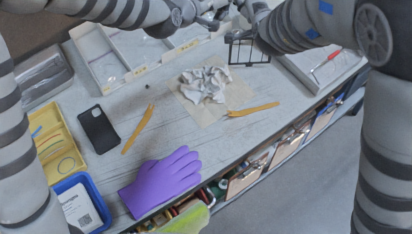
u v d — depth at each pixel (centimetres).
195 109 96.8
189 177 83.4
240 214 166.2
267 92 99.6
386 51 17.4
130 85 103.1
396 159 20.2
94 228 76.7
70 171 86.2
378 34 17.8
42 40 113.8
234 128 92.9
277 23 40.8
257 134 91.5
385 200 22.0
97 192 78.4
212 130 92.8
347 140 187.6
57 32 115.8
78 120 96.3
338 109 163.3
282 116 94.5
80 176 81.8
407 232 21.7
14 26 101.0
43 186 36.0
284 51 46.7
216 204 138.3
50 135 93.0
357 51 104.0
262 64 106.1
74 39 116.0
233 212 167.1
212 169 86.0
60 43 110.1
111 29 118.3
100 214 79.2
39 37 111.9
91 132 93.0
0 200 31.2
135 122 95.2
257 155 145.1
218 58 107.9
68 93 102.4
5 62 30.2
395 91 18.3
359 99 167.0
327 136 190.1
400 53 16.7
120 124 95.0
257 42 54.9
